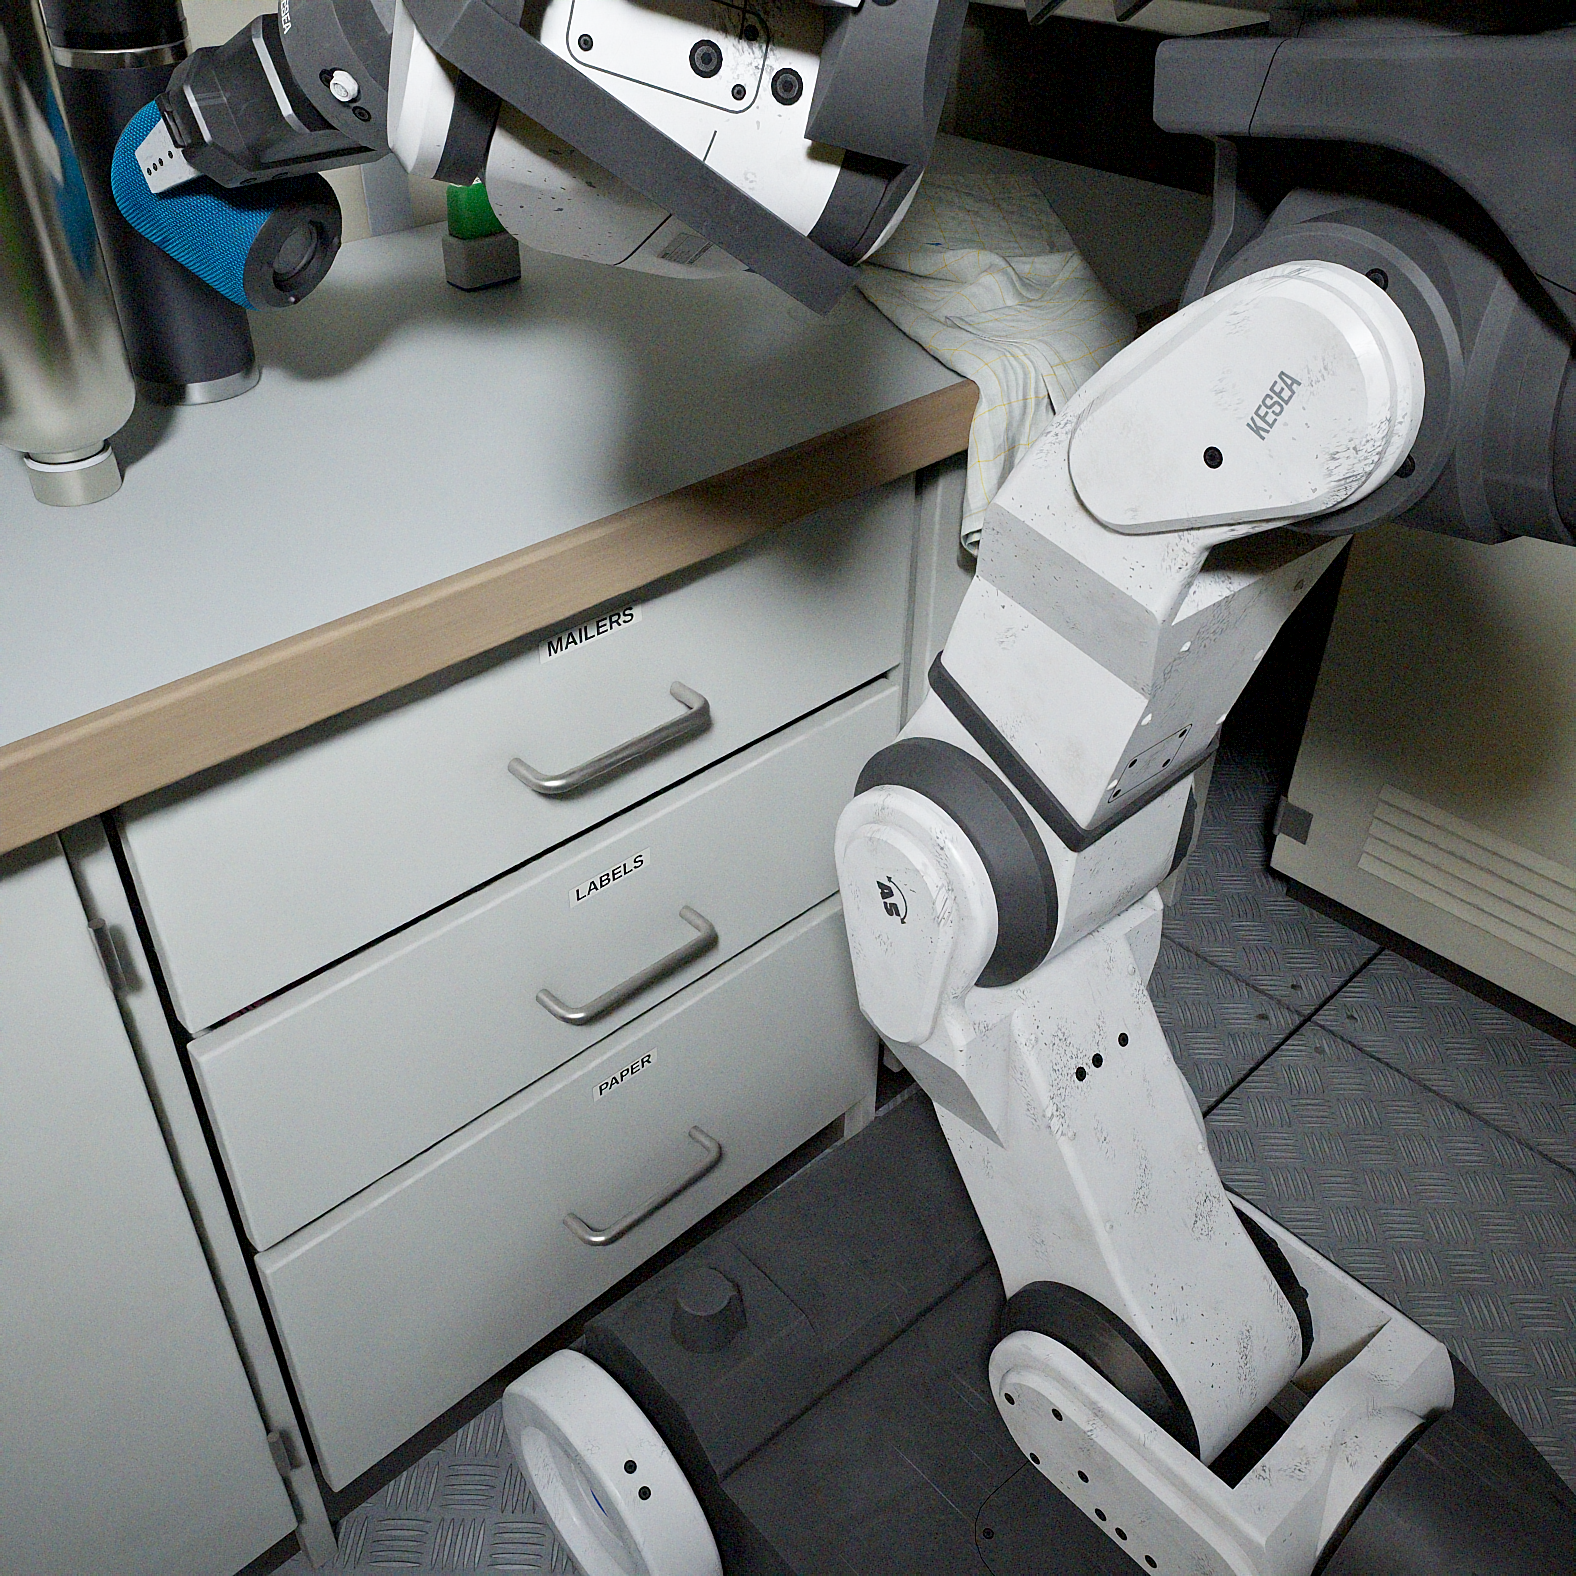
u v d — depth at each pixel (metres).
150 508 0.806
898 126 0.361
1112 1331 0.860
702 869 1.022
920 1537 0.946
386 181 1.198
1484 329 0.485
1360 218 0.508
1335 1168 1.403
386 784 0.795
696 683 0.934
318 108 0.650
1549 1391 1.220
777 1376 1.005
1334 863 1.568
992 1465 0.985
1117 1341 0.857
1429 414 0.502
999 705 0.741
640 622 0.876
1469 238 0.494
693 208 0.375
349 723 0.760
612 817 1.200
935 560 1.058
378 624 0.701
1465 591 1.342
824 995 1.210
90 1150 0.763
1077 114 1.739
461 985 0.903
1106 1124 0.861
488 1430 1.183
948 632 1.108
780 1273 1.078
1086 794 0.719
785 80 0.363
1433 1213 1.362
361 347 1.006
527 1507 1.133
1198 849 1.790
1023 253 1.185
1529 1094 1.480
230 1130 0.824
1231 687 0.736
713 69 0.357
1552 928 1.414
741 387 0.956
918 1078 0.908
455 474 0.845
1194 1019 1.559
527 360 0.990
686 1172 1.121
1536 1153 1.427
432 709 0.794
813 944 1.165
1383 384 0.489
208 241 0.748
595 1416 0.977
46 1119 0.736
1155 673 0.647
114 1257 0.805
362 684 0.709
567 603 0.779
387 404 0.927
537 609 0.766
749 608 0.939
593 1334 1.050
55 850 0.676
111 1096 0.757
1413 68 0.465
